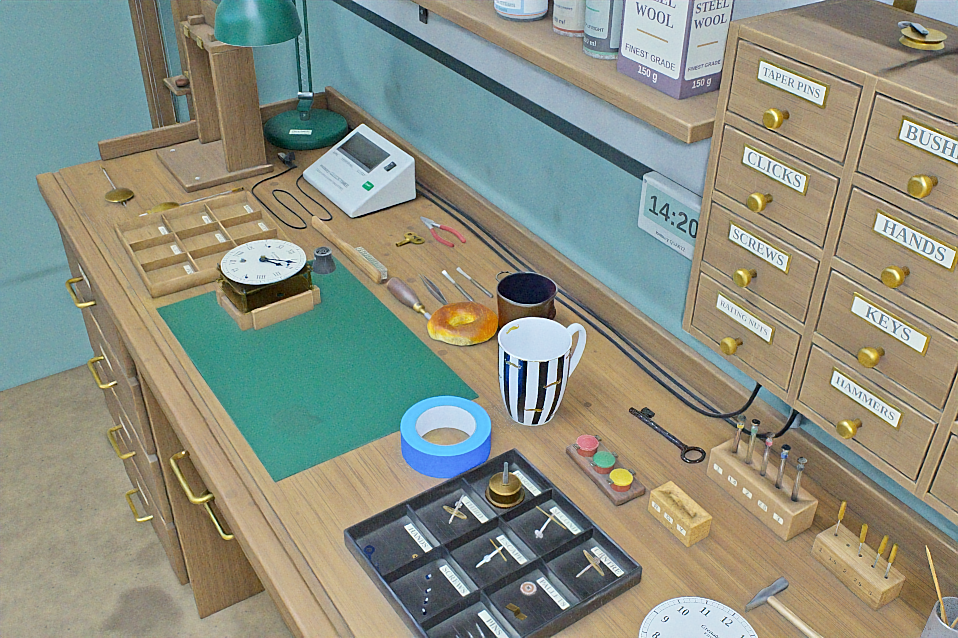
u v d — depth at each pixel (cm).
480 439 121.6
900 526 111.0
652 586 107.4
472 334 143.1
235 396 133.7
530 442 126.8
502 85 157.4
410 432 122.6
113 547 227.5
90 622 209.8
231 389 134.9
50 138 248.0
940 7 89.6
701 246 101.7
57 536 230.1
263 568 109.5
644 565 109.9
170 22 250.5
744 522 115.4
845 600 105.9
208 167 189.6
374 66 195.5
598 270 150.5
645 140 131.6
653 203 130.5
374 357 141.3
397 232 172.2
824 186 85.3
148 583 218.9
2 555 225.0
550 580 107.2
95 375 191.4
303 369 138.8
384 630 102.2
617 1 110.6
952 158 73.7
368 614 103.9
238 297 148.6
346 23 200.5
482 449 121.7
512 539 111.8
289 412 131.0
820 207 86.4
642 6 104.6
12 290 262.3
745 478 115.6
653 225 132.0
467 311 147.1
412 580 107.3
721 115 93.3
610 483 117.0
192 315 149.8
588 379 137.9
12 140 243.0
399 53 184.6
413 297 151.2
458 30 164.0
